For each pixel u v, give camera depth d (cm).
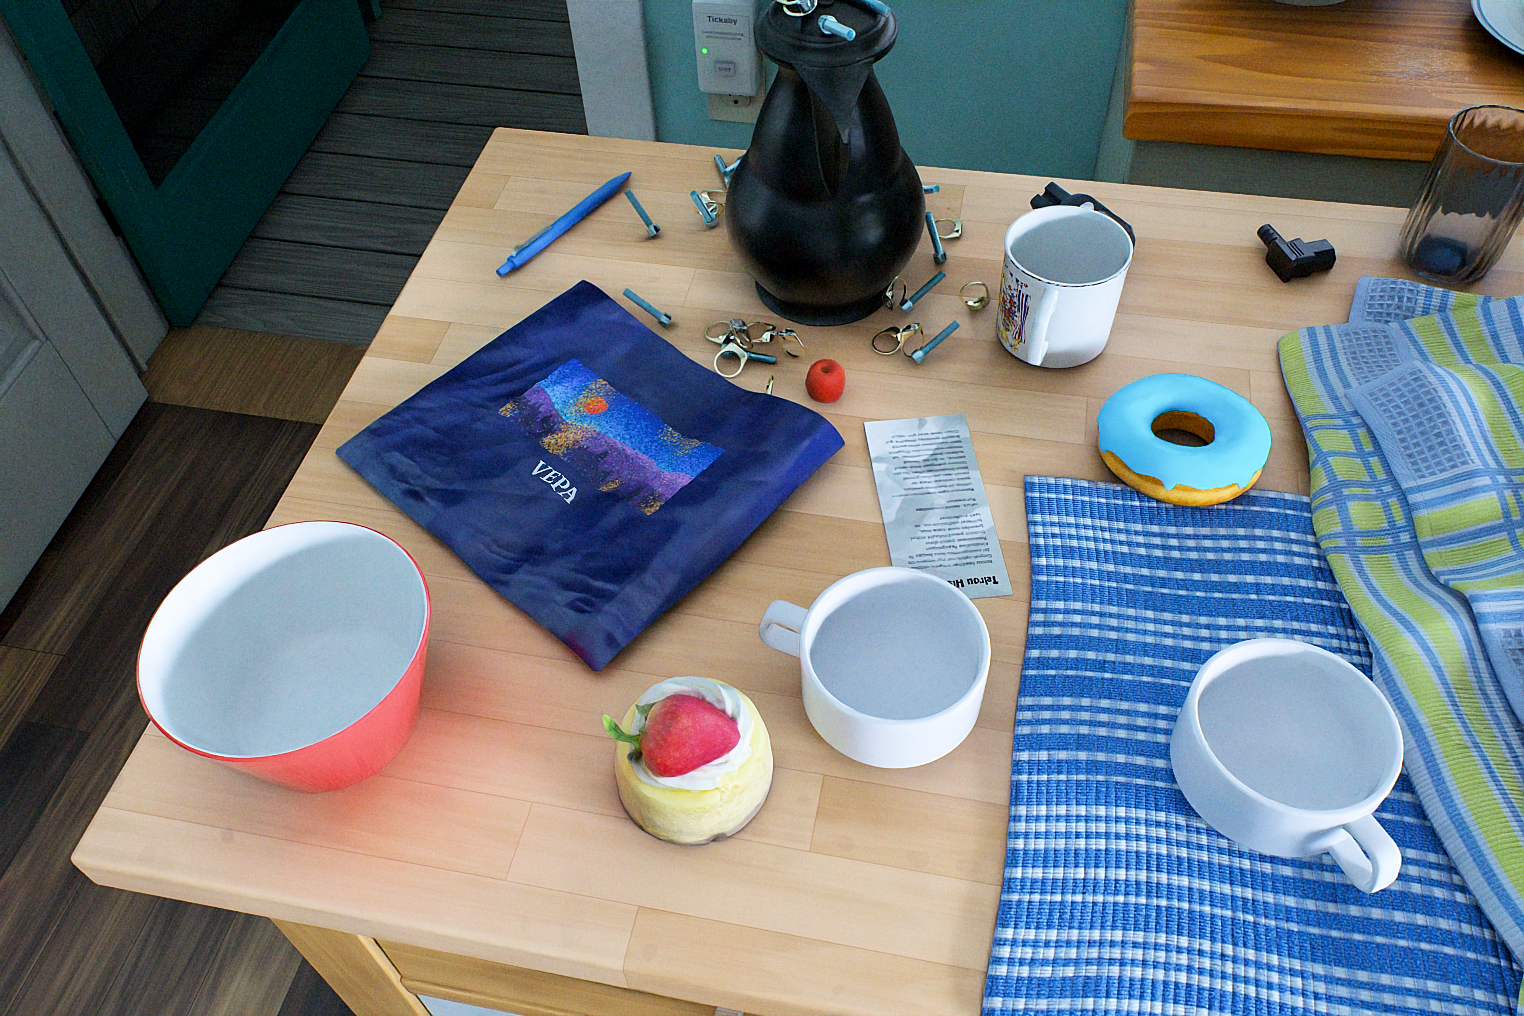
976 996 56.5
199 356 216.8
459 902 60.1
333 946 74.0
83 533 193.0
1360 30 100.5
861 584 64.8
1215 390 75.1
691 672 67.9
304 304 225.5
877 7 71.5
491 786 64.0
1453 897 58.4
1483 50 98.0
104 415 199.6
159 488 198.4
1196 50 99.6
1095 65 131.7
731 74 135.8
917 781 63.3
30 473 184.9
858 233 78.0
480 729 66.1
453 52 278.0
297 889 60.9
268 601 66.9
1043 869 59.8
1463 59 97.3
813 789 63.2
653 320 86.1
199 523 193.5
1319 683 61.5
